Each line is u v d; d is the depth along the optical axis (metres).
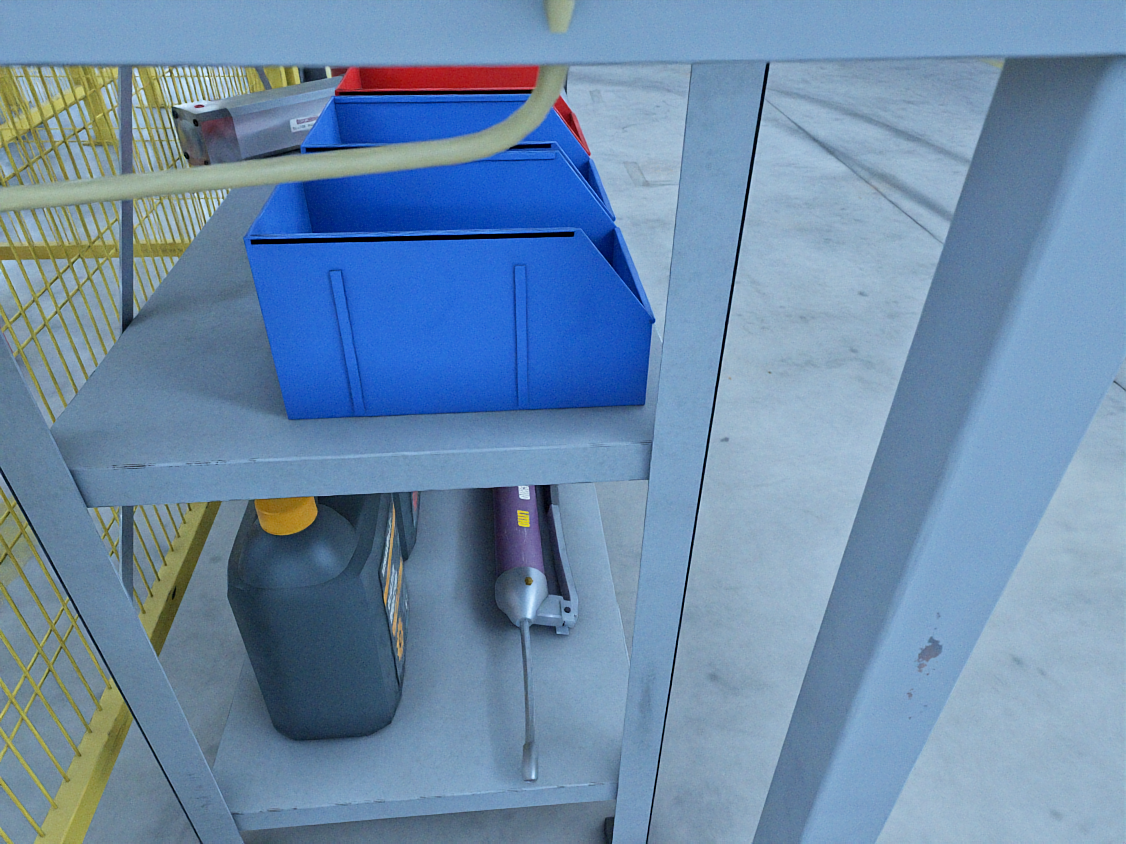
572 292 0.460
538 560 0.879
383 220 0.575
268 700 0.712
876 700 0.303
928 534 0.249
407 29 0.147
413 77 0.832
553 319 0.470
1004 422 0.224
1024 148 0.195
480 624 0.862
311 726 0.726
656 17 0.150
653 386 0.532
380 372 0.481
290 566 0.607
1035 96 0.190
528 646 0.797
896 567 0.266
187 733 0.608
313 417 0.497
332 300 0.450
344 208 0.567
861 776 0.337
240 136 0.890
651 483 0.495
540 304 0.463
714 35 0.153
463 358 0.480
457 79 0.837
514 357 0.483
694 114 0.361
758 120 0.369
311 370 0.476
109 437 0.481
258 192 0.839
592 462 0.486
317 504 0.655
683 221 0.392
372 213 0.571
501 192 0.570
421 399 0.496
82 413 0.501
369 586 0.650
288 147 0.942
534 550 0.885
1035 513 0.247
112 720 0.688
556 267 0.449
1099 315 0.204
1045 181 0.188
